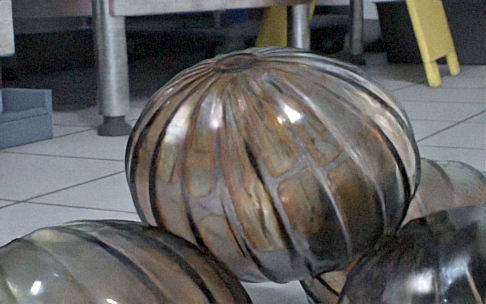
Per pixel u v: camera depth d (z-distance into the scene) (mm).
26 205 839
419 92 1627
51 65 2147
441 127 1239
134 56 2420
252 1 1470
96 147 1133
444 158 1025
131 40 2084
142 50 2448
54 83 1883
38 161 1049
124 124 1218
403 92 1631
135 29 2007
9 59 1934
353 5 2133
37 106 1196
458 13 2080
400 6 2129
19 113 1148
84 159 1056
